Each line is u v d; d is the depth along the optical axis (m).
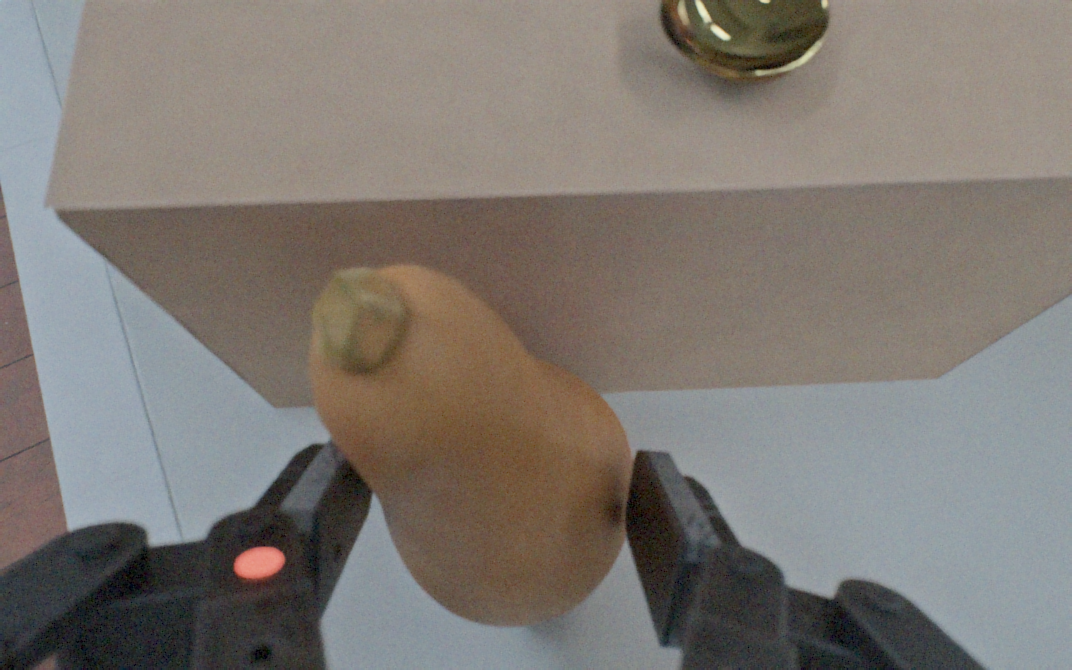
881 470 0.188
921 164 0.112
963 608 0.170
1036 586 0.173
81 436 0.193
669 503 0.108
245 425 0.192
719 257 0.130
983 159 0.112
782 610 0.081
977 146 0.113
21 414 1.097
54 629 0.066
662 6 0.106
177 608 0.079
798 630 0.085
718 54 0.111
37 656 0.064
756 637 0.069
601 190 0.108
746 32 0.117
